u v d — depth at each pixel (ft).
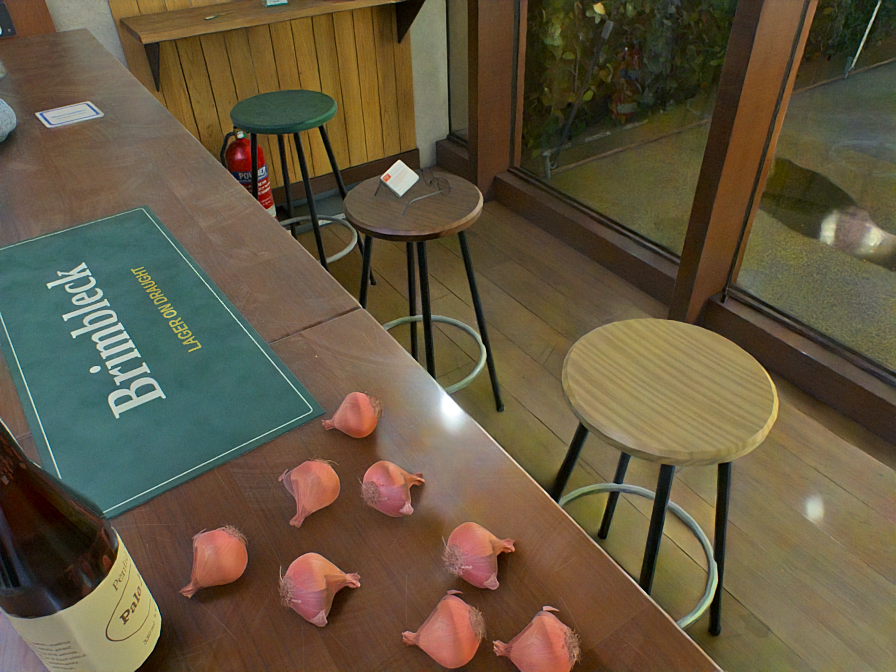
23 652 1.374
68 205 2.965
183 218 2.844
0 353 2.149
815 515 5.846
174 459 1.767
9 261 2.583
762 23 5.753
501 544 1.492
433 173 5.666
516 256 9.333
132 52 8.298
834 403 6.820
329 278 2.452
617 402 3.454
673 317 7.829
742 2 5.770
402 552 1.539
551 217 9.605
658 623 1.391
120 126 3.713
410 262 6.194
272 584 1.482
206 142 9.361
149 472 1.733
